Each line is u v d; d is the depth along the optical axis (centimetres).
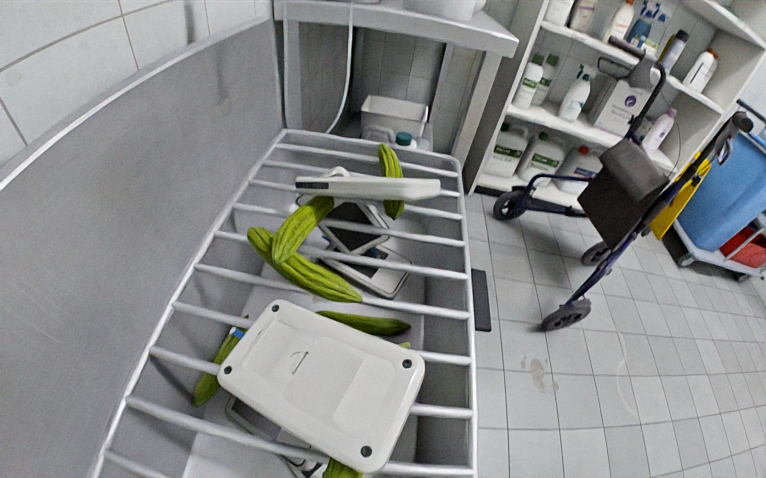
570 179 110.3
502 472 72.3
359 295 33.9
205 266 35.8
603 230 99.2
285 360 26.3
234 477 35.9
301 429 21.6
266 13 46.6
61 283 17.7
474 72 133.1
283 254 31.2
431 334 51.1
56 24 13.5
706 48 93.6
